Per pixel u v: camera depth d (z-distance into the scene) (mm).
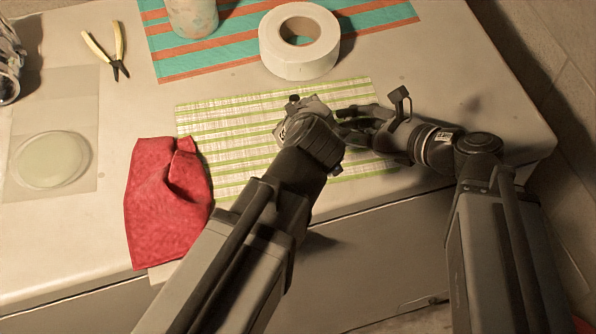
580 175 1350
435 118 1065
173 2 1086
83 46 1157
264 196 548
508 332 485
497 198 640
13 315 944
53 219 959
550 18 1305
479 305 508
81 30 1179
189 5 1088
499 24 1503
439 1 1222
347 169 1006
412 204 1075
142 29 1182
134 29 1181
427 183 1010
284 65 1079
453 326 574
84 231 948
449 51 1150
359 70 1126
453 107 1078
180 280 513
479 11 1579
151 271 932
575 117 1311
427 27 1184
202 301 472
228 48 1155
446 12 1205
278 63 1082
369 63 1135
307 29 1150
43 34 1173
